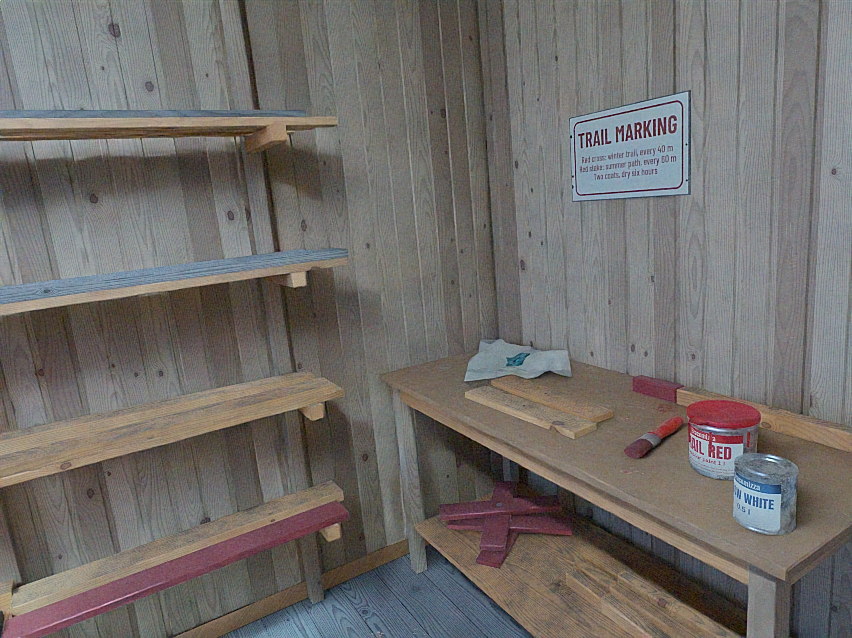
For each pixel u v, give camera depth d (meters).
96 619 1.684
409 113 1.989
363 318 1.999
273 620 1.926
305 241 1.856
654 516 1.087
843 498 1.005
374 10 1.877
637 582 1.596
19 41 1.415
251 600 1.926
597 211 1.769
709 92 1.408
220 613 1.869
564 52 1.768
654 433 1.267
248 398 1.586
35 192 1.477
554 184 1.906
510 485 2.163
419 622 1.856
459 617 1.862
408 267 2.065
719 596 1.641
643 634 1.423
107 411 1.535
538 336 2.117
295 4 1.751
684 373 1.606
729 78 1.353
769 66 1.274
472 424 1.519
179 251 1.665
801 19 1.204
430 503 2.253
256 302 1.806
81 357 1.572
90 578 1.487
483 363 1.948
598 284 1.820
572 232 1.875
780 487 0.903
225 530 1.657
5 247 1.454
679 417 1.340
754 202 1.356
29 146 1.458
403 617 1.885
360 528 2.111
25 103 1.437
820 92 1.204
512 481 2.192
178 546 1.597
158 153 1.605
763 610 0.918
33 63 1.435
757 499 0.921
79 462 1.334
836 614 1.372
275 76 1.741
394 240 2.030
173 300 1.674
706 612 1.520
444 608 1.909
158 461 1.710
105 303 1.585
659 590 1.557
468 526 1.958
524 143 1.997
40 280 1.501
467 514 1.962
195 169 1.659
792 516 0.921
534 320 2.126
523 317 2.171
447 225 2.128
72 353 1.565
